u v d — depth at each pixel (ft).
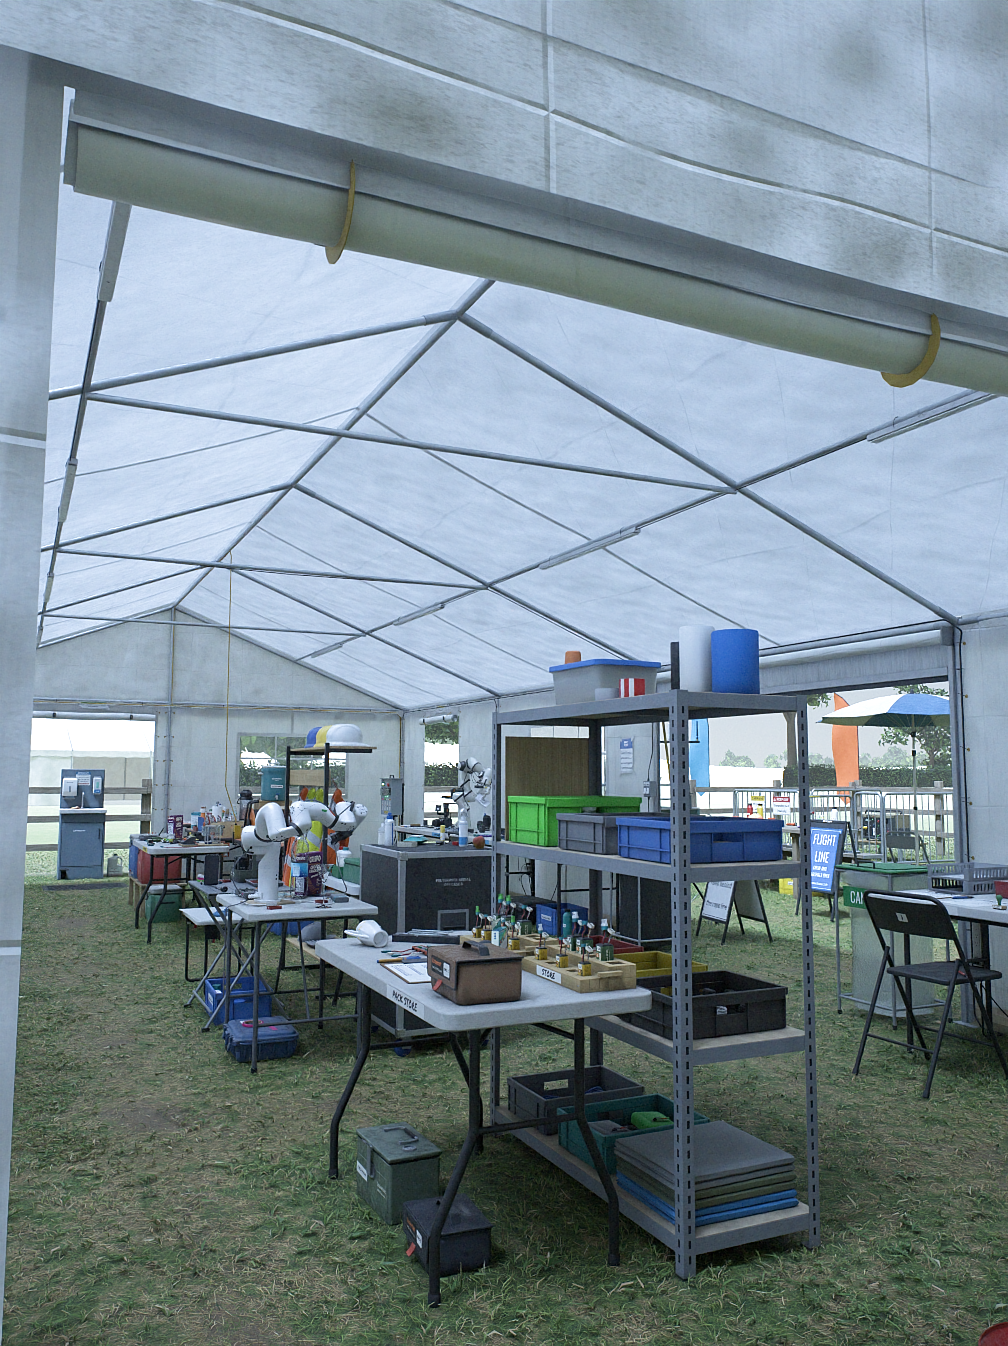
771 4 4.615
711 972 10.669
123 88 3.492
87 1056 15.806
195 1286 8.736
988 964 17.065
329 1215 10.155
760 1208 9.450
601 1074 12.820
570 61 4.132
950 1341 7.877
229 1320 8.195
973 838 18.248
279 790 41.376
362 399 19.008
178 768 41.152
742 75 4.504
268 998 18.102
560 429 17.480
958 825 18.470
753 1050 9.380
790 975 22.489
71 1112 13.196
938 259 4.939
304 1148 11.969
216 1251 9.378
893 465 15.068
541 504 20.513
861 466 15.408
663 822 9.617
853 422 14.467
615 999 8.816
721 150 4.428
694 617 23.305
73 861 41.925
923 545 16.924
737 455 16.374
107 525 22.299
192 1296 8.568
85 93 3.462
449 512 22.567
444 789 51.276
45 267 3.336
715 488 16.691
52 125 3.385
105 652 40.506
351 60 3.731
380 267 12.541
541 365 15.498
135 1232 9.757
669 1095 14.015
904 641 19.539
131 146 3.526
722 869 9.412
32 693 3.209
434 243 4.042
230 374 14.723
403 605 30.711
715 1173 9.308
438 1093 14.057
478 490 20.884
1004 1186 10.948
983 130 5.163
